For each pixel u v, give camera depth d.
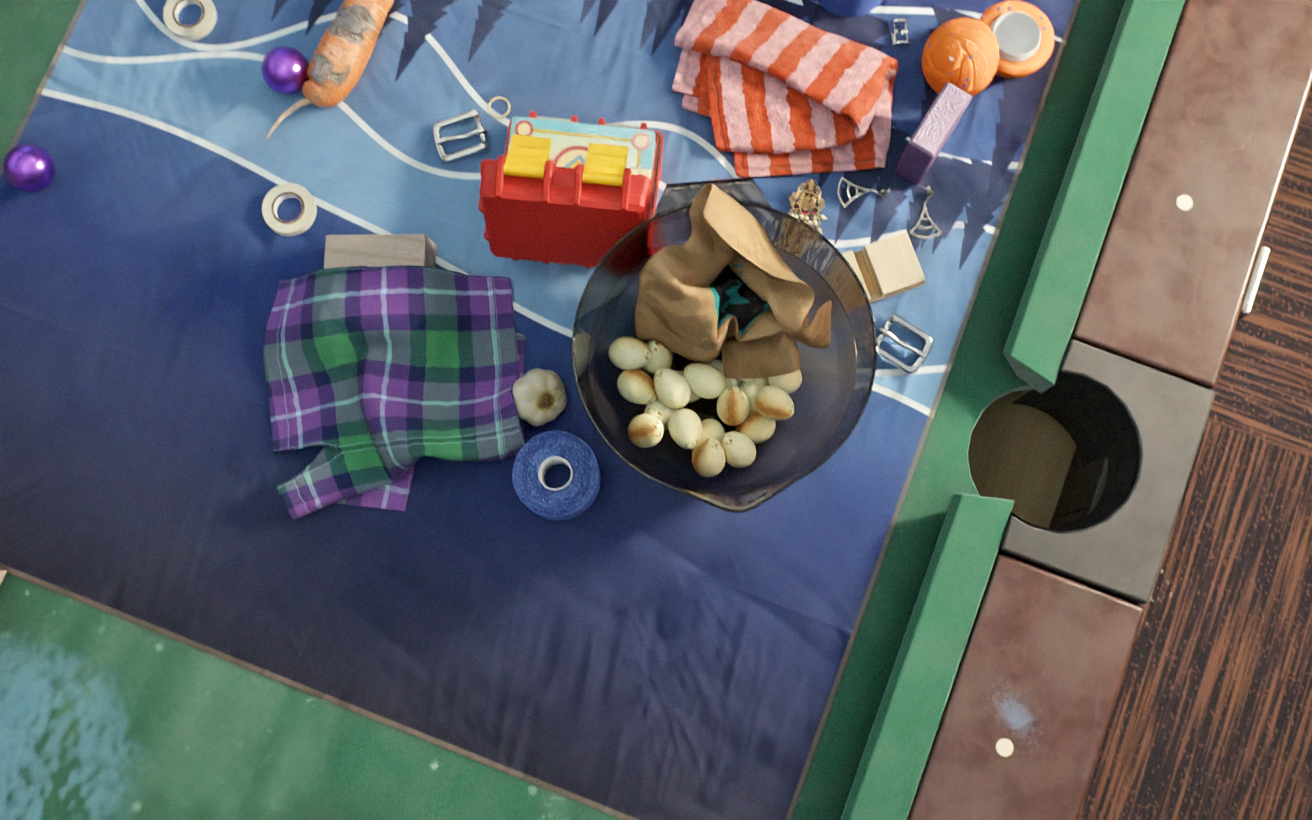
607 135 1.111
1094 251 1.105
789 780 1.071
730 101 1.149
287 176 1.165
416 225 1.156
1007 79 1.176
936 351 1.133
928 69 1.146
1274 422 1.891
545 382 1.093
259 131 1.172
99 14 1.193
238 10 1.193
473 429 1.086
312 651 1.092
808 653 1.089
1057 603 1.053
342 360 1.117
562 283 1.146
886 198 1.157
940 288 1.142
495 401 1.105
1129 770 1.808
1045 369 1.088
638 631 1.093
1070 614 1.051
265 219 1.149
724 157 1.165
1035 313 1.096
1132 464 1.084
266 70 1.144
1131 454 1.088
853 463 1.116
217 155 1.169
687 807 1.068
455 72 1.181
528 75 1.180
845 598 1.096
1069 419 1.198
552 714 1.081
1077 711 1.038
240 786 1.074
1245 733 1.815
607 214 1.017
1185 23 1.139
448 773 1.075
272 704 1.086
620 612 1.096
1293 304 1.921
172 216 1.159
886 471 1.115
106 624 1.098
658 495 1.113
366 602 1.099
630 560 1.103
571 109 1.174
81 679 1.090
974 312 1.140
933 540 1.105
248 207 1.160
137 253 1.153
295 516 1.094
